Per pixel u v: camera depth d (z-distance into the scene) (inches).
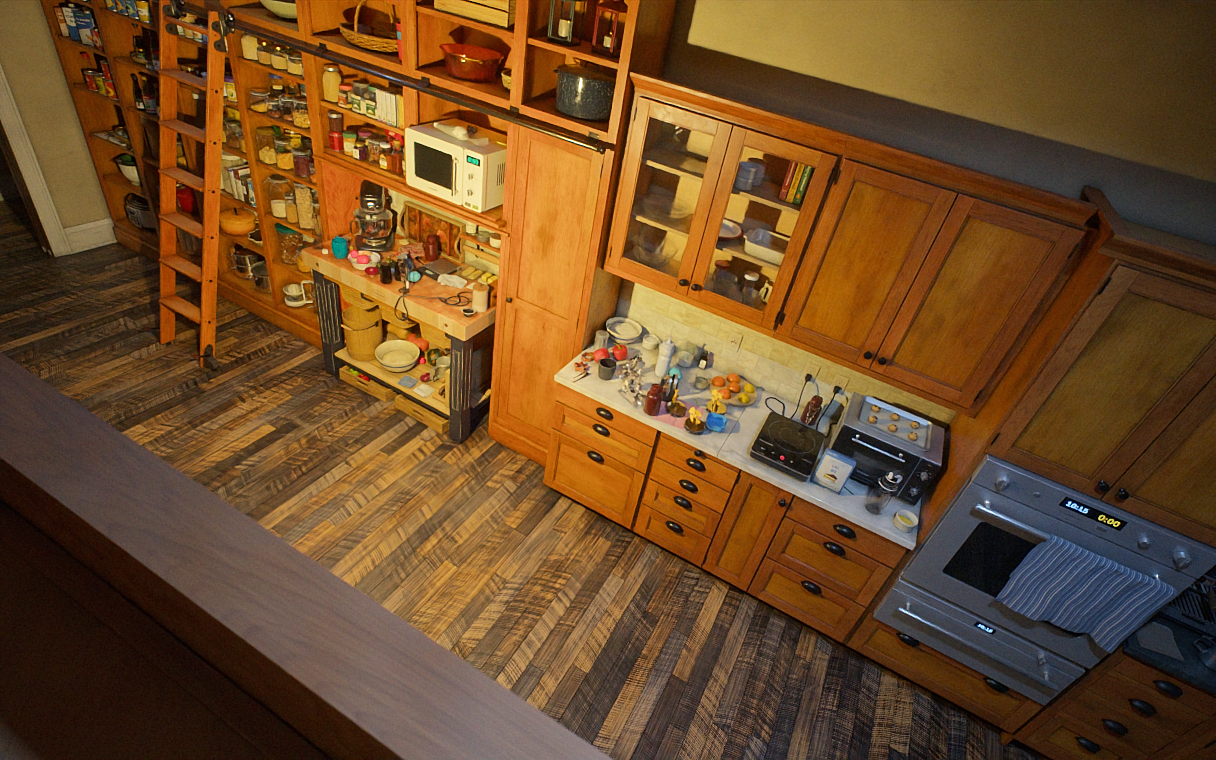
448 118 128.92
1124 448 79.46
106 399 141.20
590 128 103.63
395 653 13.67
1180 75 78.89
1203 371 71.77
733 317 110.79
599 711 104.33
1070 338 76.55
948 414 112.75
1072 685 99.56
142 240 189.17
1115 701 96.85
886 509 105.25
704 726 105.44
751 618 124.61
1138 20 78.36
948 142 93.81
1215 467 76.04
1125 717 97.33
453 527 129.62
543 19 104.45
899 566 104.95
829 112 99.43
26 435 16.64
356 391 158.64
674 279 111.94
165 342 158.77
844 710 112.28
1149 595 82.82
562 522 135.93
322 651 13.42
